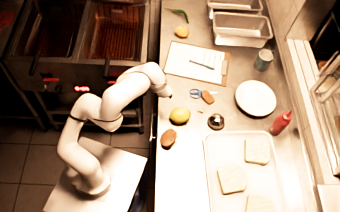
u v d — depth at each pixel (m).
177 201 1.132
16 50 1.459
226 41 1.555
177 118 1.260
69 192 1.205
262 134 1.309
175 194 1.146
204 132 1.301
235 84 1.458
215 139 1.284
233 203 1.145
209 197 1.131
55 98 1.821
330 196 0.665
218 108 1.374
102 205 1.193
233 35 1.497
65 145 1.010
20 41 1.499
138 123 2.112
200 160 1.230
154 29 2.085
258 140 1.272
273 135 1.328
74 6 1.678
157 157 1.218
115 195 1.220
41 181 1.979
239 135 1.300
